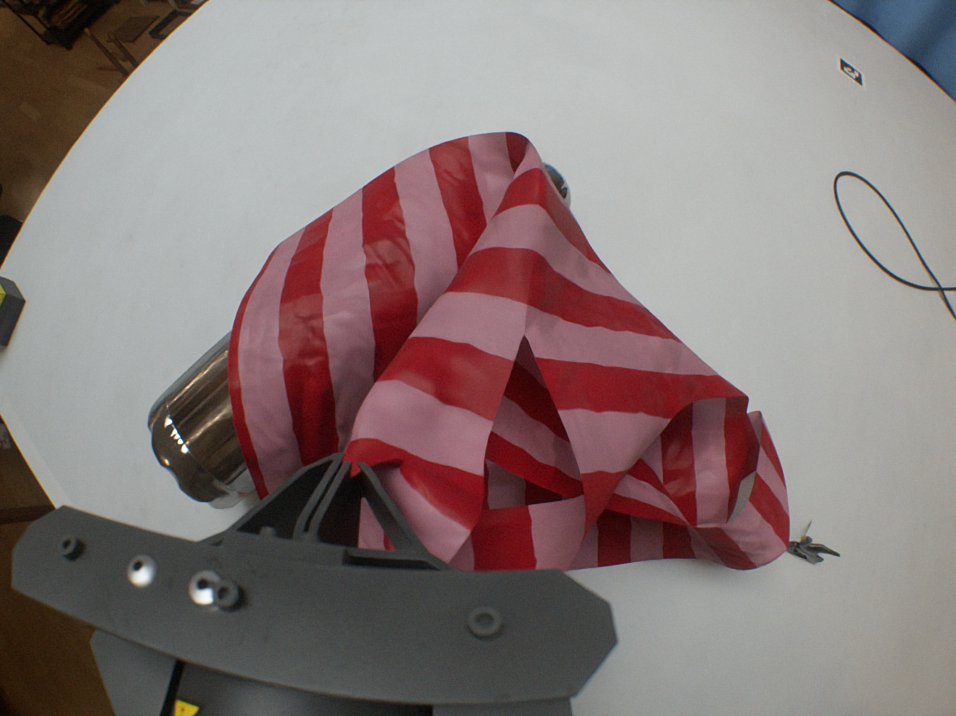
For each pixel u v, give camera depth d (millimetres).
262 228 297
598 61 328
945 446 252
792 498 252
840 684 214
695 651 233
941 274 288
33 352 283
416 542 93
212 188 307
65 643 983
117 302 290
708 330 277
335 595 51
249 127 320
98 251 302
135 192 313
